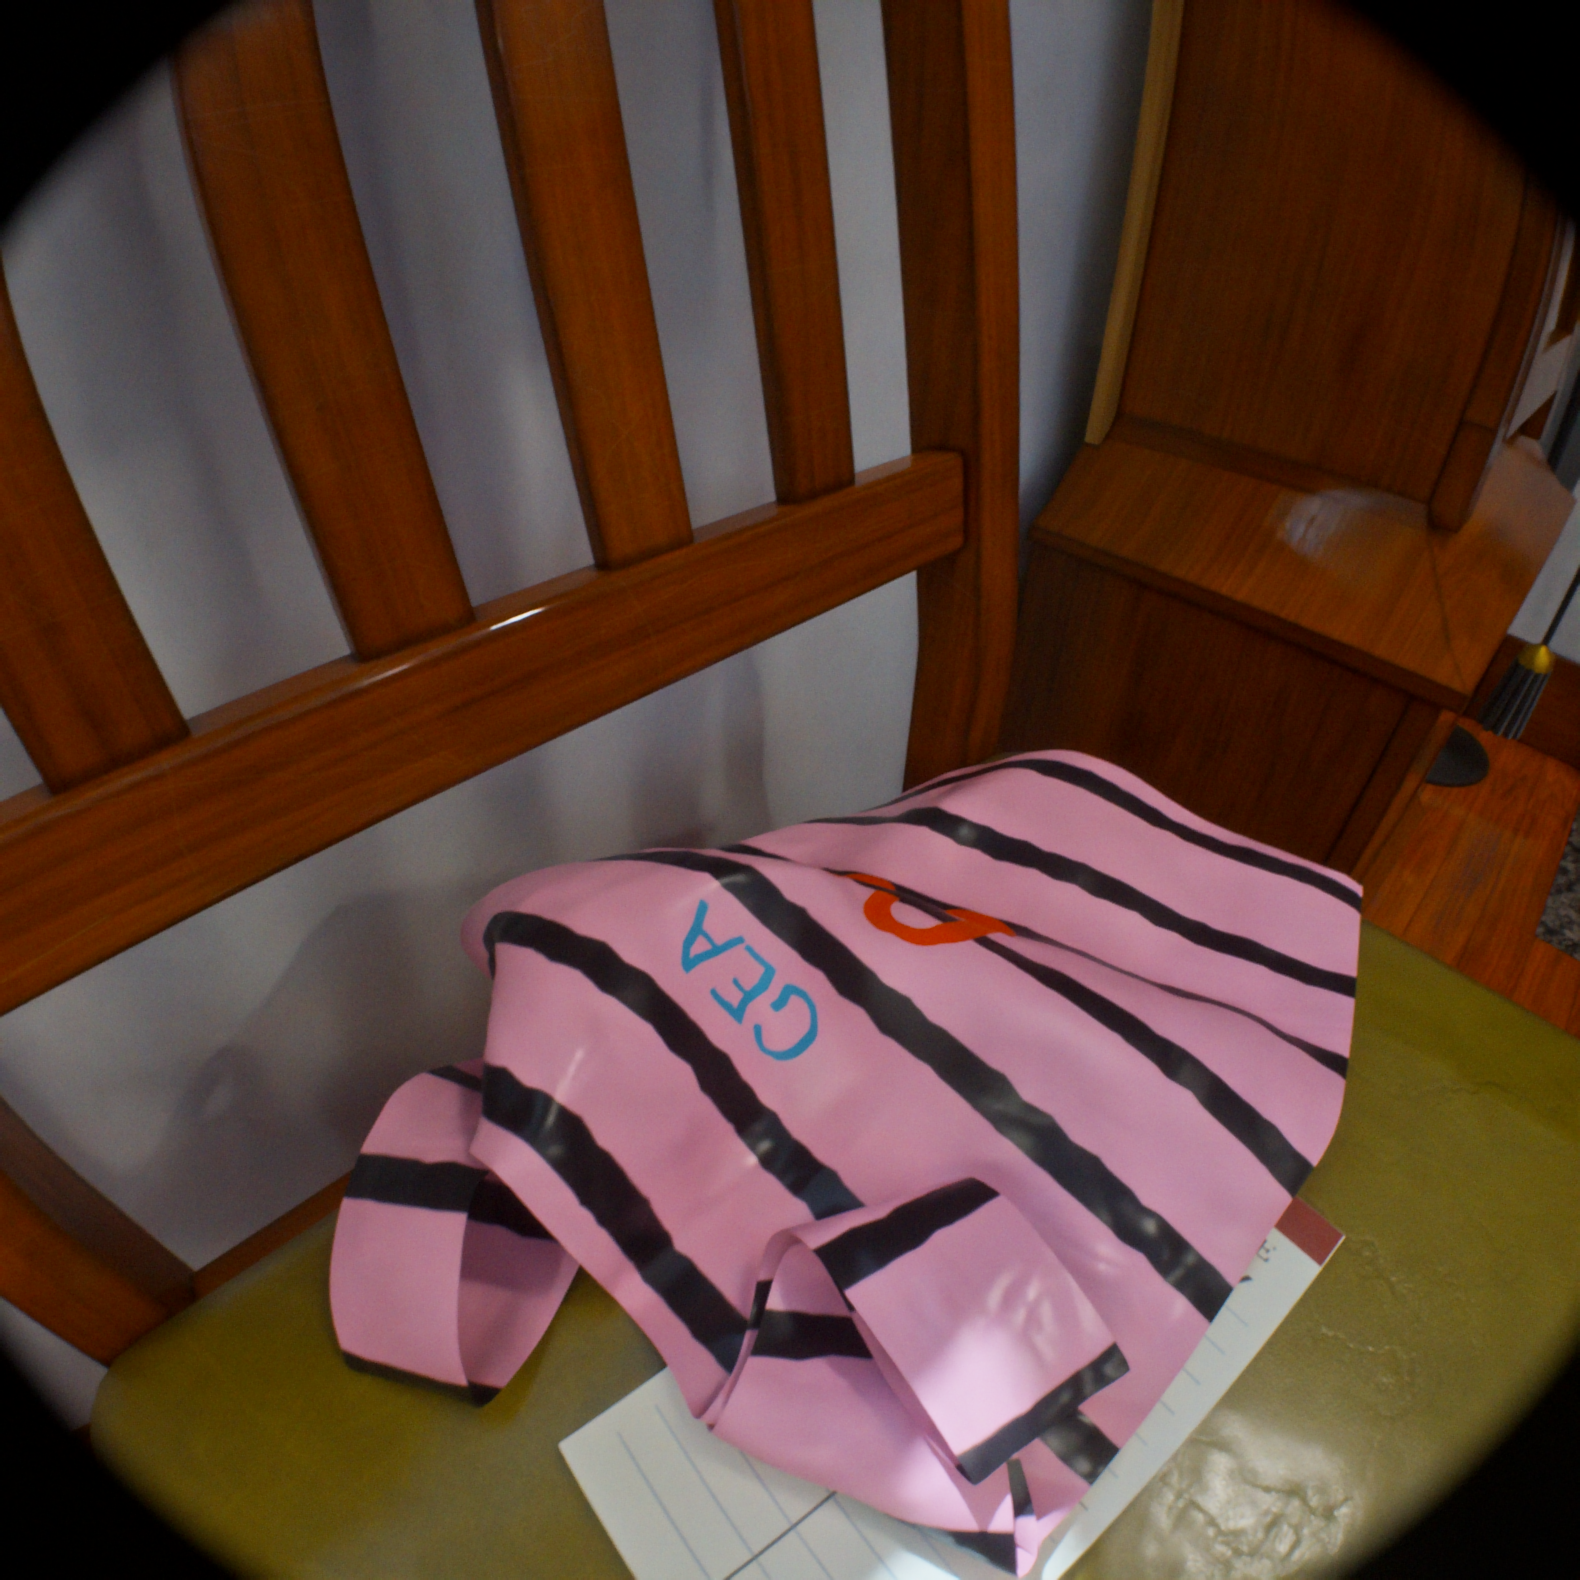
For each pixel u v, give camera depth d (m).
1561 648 1.085
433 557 0.204
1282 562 0.479
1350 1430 0.177
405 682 0.204
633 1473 0.172
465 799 0.396
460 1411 0.186
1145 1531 0.165
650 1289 0.208
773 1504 0.168
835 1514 0.166
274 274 0.159
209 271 0.229
